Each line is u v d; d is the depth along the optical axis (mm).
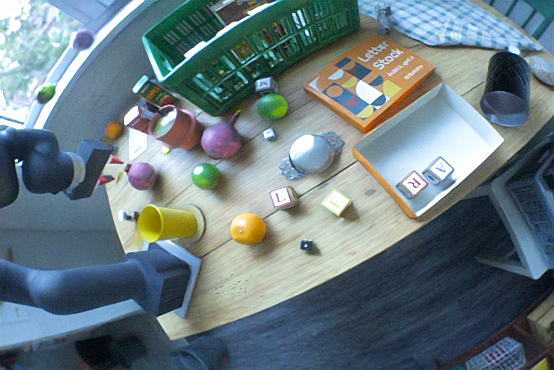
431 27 328
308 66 395
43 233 708
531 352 437
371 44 340
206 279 400
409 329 895
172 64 397
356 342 958
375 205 333
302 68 398
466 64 304
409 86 313
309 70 393
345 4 289
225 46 277
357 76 340
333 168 358
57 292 169
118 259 1123
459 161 299
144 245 444
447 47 317
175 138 380
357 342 957
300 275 352
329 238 347
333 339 993
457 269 874
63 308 169
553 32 199
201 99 356
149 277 337
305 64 398
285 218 370
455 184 267
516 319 621
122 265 316
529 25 264
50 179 207
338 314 1008
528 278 724
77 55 379
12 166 144
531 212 406
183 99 480
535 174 343
